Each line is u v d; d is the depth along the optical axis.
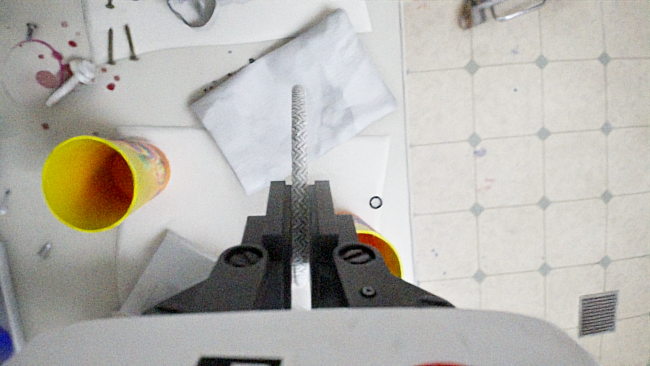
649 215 1.506
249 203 0.503
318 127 0.492
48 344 0.069
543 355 0.067
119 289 0.507
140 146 0.430
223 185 0.498
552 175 1.465
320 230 0.114
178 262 0.493
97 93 0.478
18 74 0.470
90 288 0.506
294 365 0.063
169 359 0.065
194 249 0.492
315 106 0.485
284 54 0.465
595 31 1.410
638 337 1.569
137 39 0.472
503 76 1.412
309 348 0.067
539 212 1.479
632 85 1.441
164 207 0.497
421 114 1.413
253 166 0.468
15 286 0.500
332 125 0.489
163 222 0.500
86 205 0.414
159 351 0.067
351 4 0.480
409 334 0.071
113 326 0.074
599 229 1.500
